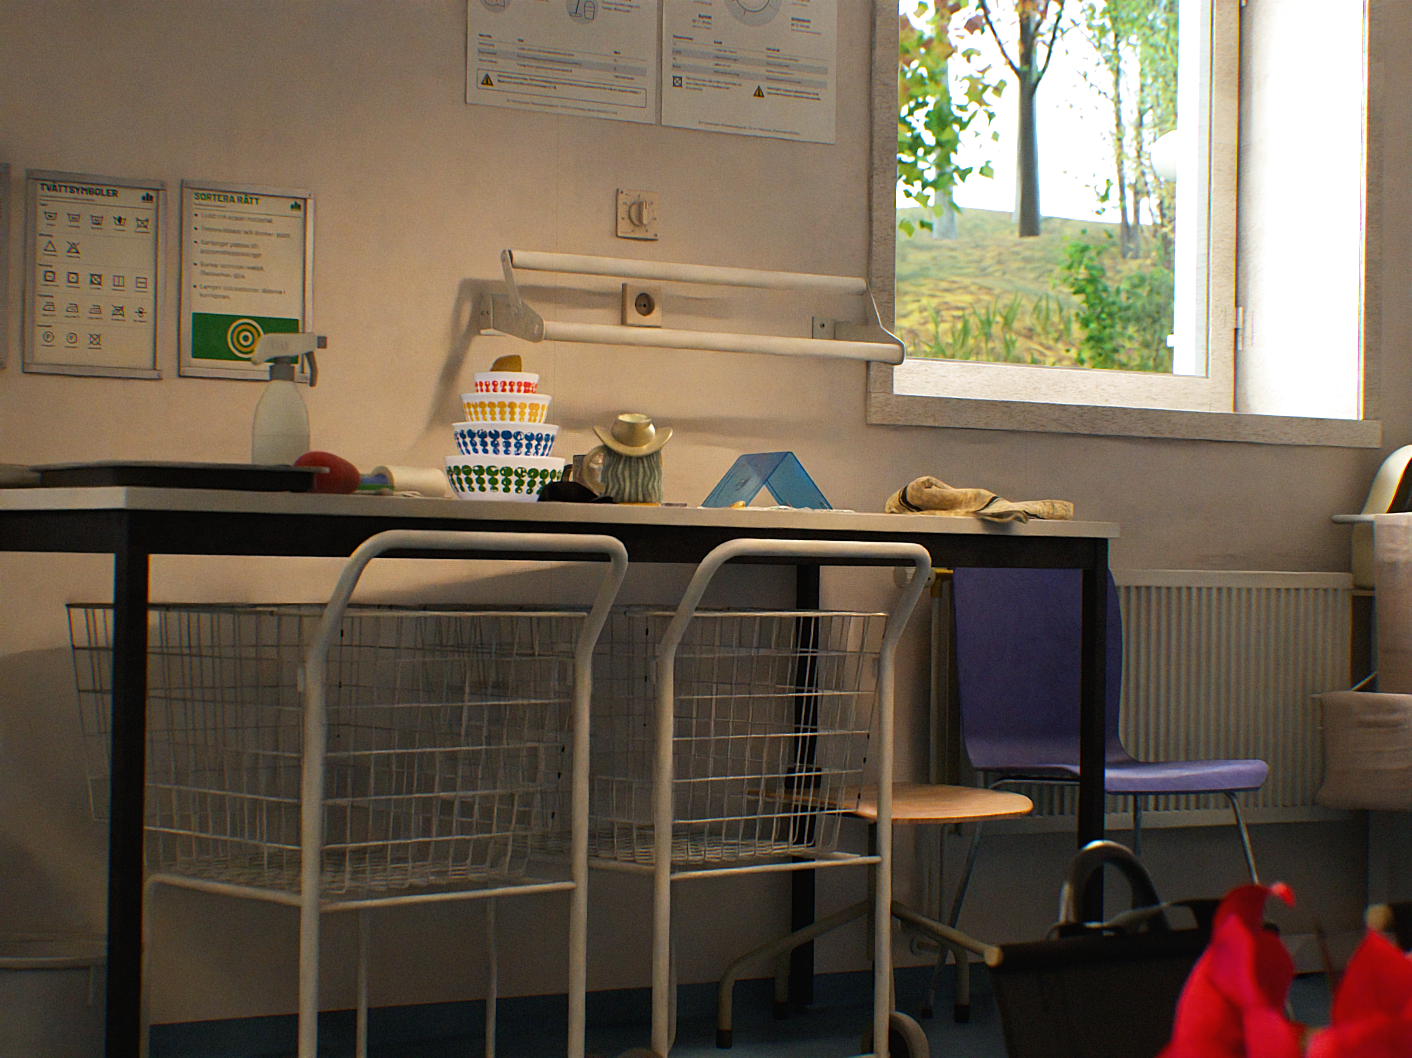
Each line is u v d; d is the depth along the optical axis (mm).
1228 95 5880
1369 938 1643
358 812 4446
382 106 4472
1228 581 5273
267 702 4365
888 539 4046
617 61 4696
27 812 4164
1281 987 1878
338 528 3381
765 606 4852
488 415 3993
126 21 4249
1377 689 5424
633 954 4710
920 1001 5003
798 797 4445
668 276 4633
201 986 4307
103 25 4230
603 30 4682
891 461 4993
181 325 4286
